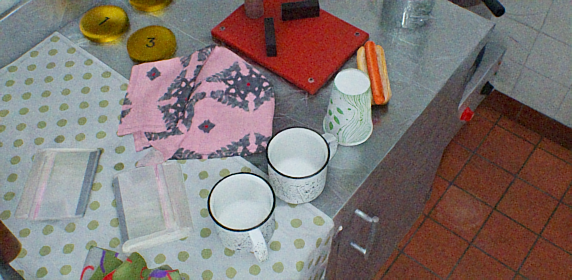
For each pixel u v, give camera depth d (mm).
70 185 891
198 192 901
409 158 1166
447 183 1920
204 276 823
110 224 872
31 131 974
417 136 1121
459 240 1803
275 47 1022
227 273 825
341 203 886
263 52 1048
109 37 1084
